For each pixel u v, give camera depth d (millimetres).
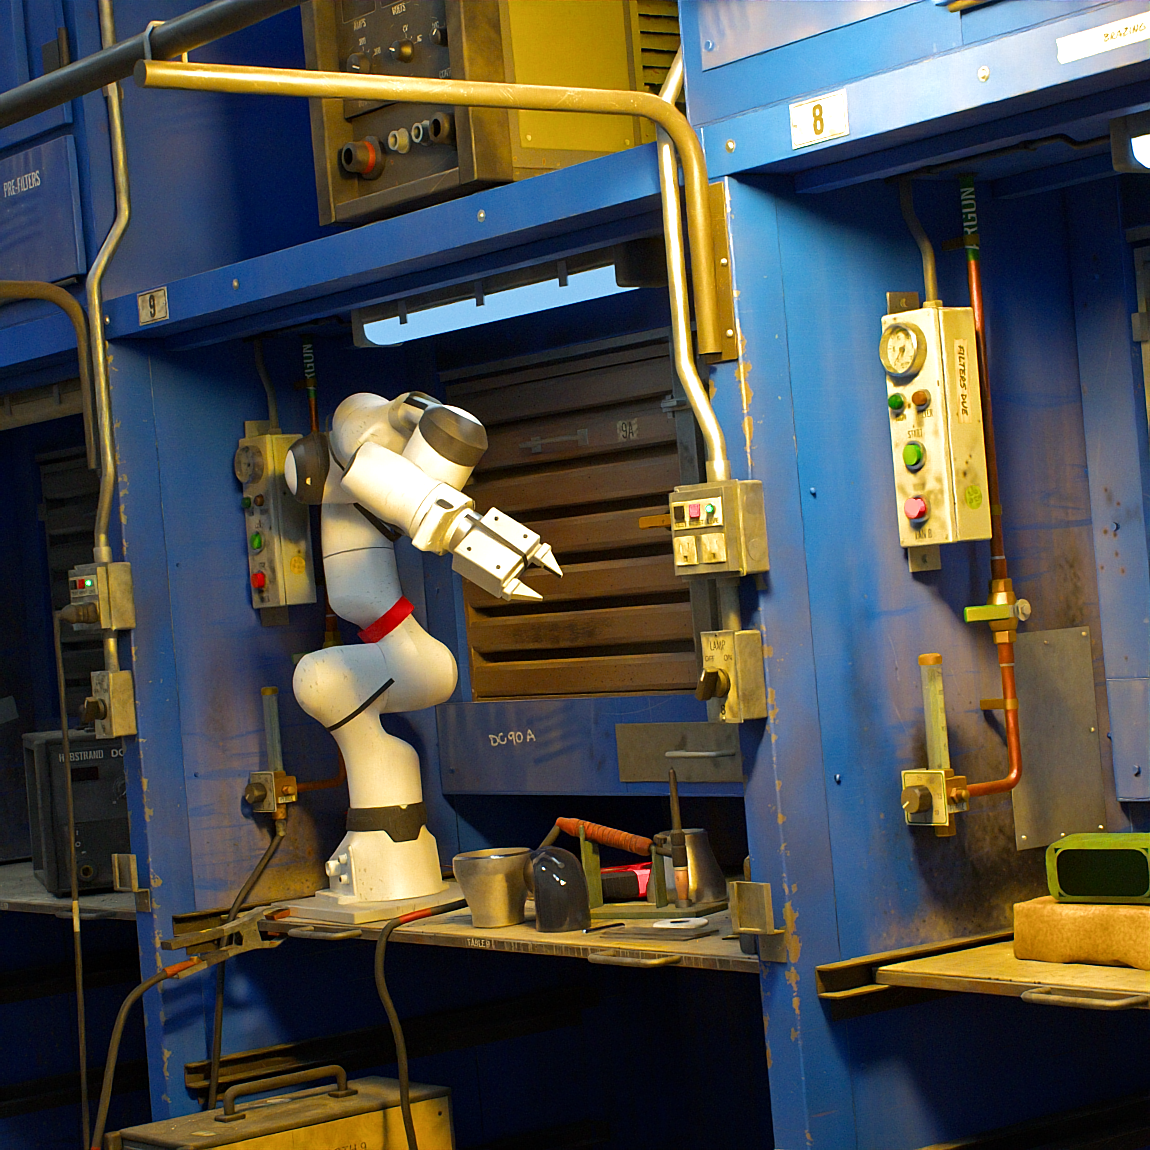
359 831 4113
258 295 3836
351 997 4411
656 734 4072
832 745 3104
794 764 3062
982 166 3182
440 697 4162
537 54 3568
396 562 4509
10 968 5631
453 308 3828
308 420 4419
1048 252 3367
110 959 5763
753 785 3076
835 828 3100
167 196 4281
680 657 4052
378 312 3970
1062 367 3372
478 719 4436
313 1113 3950
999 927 3252
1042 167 3233
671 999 4817
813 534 3104
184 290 3996
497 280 3736
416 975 4490
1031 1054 3273
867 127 2862
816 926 3069
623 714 4137
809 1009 3056
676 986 4826
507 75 3538
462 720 4472
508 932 3714
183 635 4258
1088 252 3357
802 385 3106
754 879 3085
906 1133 3141
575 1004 4678
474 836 4576
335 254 3674
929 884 3186
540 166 3563
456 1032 4489
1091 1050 3337
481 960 4572
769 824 3059
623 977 4754
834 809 3101
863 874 3123
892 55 2830
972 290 3209
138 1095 5795
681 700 4026
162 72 2633
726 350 3057
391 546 4170
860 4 2858
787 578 3071
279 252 3785
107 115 4225
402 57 3637
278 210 4404
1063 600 3351
